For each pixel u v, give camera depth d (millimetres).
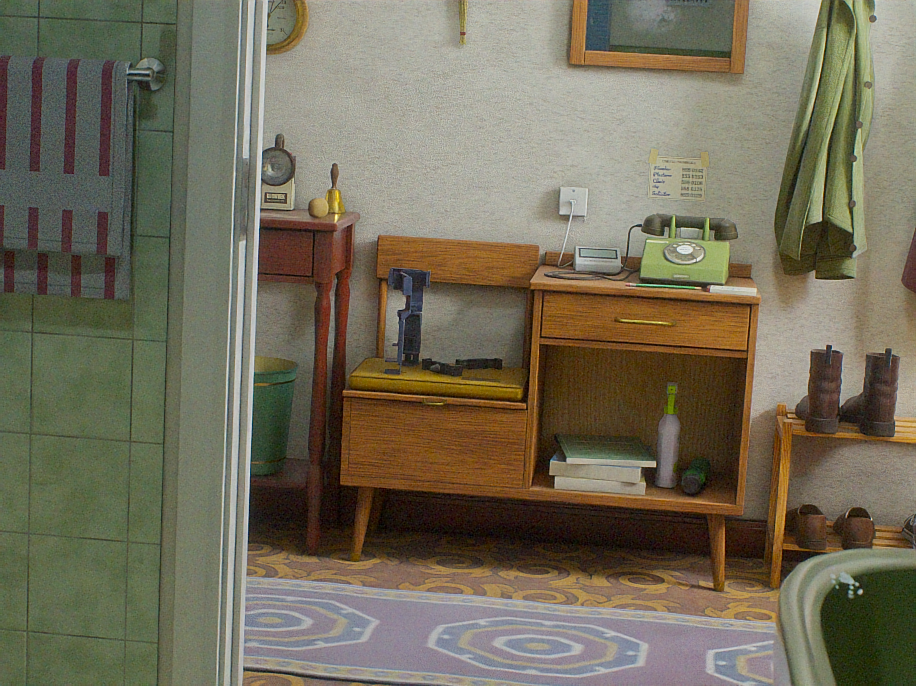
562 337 4197
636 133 4472
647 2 4408
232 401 2682
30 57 2559
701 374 4521
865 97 4211
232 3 2582
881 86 4391
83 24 2618
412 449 4275
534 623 3934
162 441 2696
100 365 2690
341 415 4608
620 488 4262
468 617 3952
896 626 1428
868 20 4246
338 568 4294
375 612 3951
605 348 4538
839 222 4259
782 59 4408
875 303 4468
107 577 2737
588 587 4248
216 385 2665
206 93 2602
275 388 4409
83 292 2622
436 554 4461
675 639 3875
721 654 3790
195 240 2635
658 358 4527
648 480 4414
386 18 4499
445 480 4277
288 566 4288
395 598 4062
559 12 4450
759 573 4444
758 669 3707
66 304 2682
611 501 4241
